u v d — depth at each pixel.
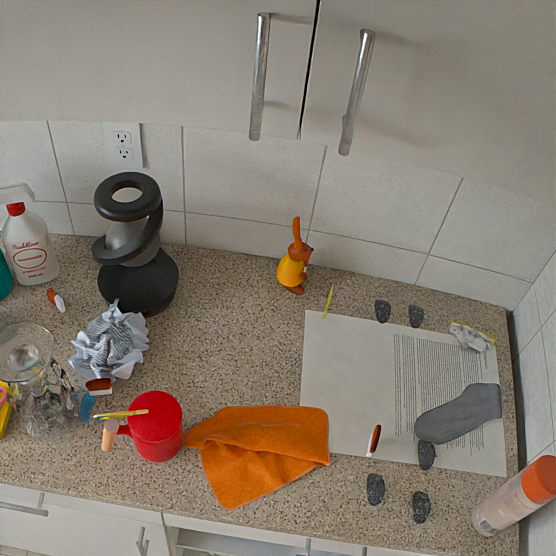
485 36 0.394
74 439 1.057
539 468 0.771
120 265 1.140
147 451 0.977
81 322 1.146
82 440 1.056
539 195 0.550
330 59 0.470
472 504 1.003
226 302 1.158
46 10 0.455
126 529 1.278
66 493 1.035
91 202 1.131
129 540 1.374
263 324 1.138
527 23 0.364
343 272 1.186
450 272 1.113
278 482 1.017
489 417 1.058
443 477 1.022
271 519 1.000
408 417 1.065
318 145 0.899
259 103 0.497
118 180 0.922
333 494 1.014
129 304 1.105
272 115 0.553
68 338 1.133
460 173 0.561
